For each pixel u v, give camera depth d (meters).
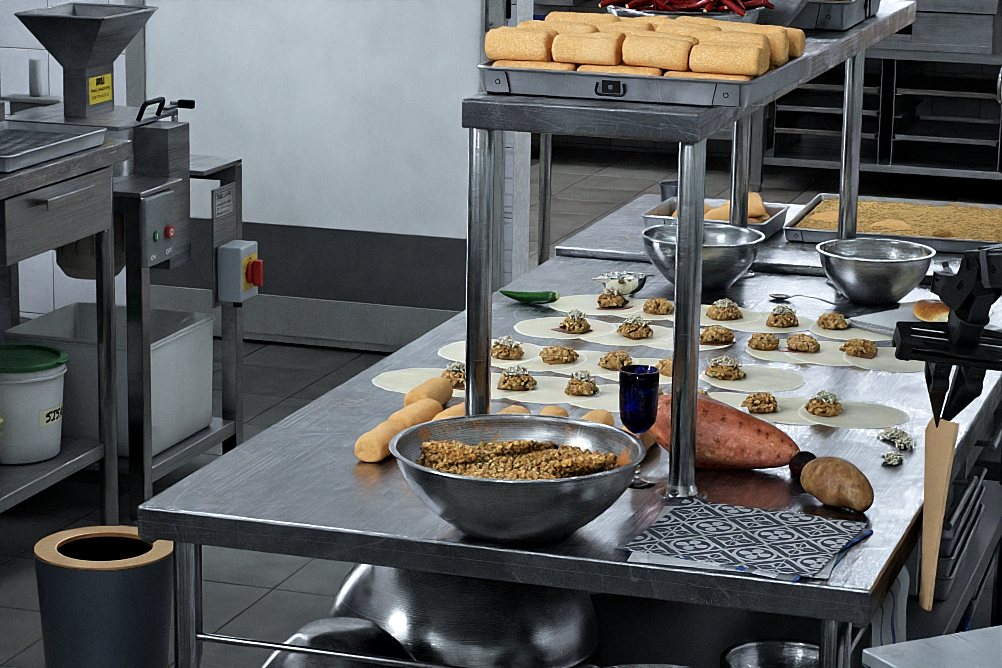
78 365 5.823
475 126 3.059
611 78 3.047
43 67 7.603
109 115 5.864
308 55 7.270
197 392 6.038
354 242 7.342
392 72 7.201
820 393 3.529
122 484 5.749
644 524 3.017
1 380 5.345
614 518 3.039
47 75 7.604
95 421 5.842
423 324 7.323
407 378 3.692
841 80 10.420
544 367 3.768
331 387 7.014
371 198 7.299
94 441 5.600
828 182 10.525
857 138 4.343
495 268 7.219
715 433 3.214
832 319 4.052
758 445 3.218
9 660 4.888
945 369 2.870
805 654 3.330
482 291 3.106
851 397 3.631
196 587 3.096
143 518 3.057
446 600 3.390
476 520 2.880
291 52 7.284
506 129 3.048
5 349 5.532
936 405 2.902
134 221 5.599
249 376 7.121
